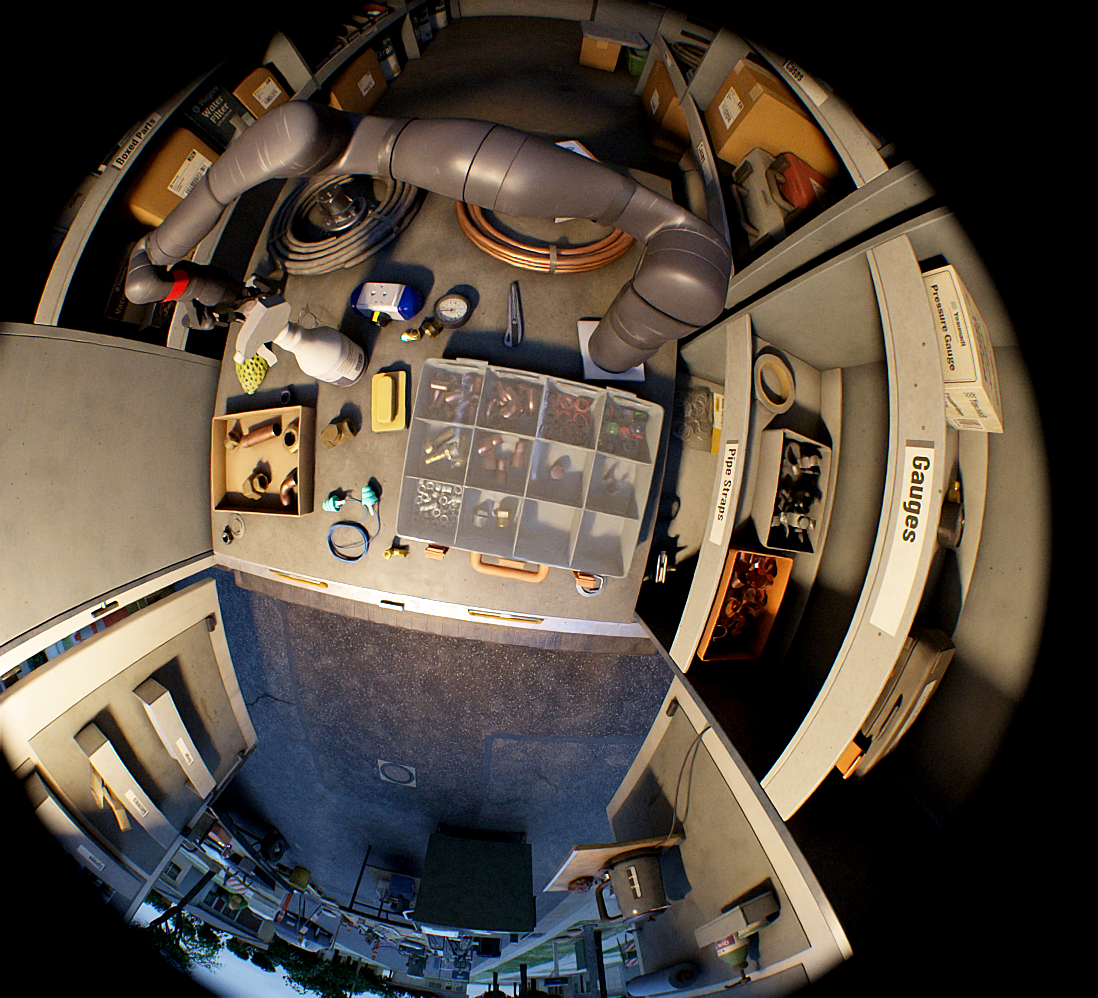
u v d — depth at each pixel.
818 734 0.165
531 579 0.571
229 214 0.339
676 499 0.719
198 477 0.562
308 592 0.995
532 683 1.573
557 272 0.490
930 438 0.093
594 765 1.709
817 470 0.389
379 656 1.567
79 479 0.229
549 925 2.801
